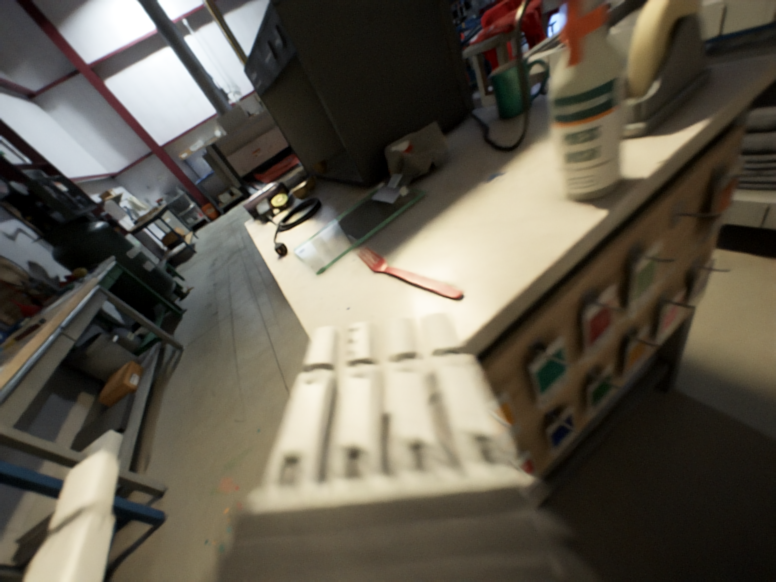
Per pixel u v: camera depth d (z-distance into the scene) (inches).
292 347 79.79
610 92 11.37
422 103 29.94
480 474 2.96
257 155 116.05
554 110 12.75
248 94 291.58
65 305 74.12
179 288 155.20
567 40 10.58
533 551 2.28
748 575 25.20
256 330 95.62
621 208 13.51
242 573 2.41
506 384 14.93
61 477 64.06
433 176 25.44
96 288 88.73
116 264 117.03
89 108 250.29
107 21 237.45
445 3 27.43
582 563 29.90
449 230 18.08
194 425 74.73
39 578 3.18
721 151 16.84
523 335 13.96
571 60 10.81
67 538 3.64
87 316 79.05
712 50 92.36
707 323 40.02
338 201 32.65
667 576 27.04
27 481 43.29
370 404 4.29
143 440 80.10
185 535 53.04
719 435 31.97
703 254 21.91
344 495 2.87
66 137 241.15
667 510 29.86
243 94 295.88
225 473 59.11
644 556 28.45
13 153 156.99
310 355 5.49
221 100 139.32
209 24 265.89
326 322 16.97
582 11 10.56
